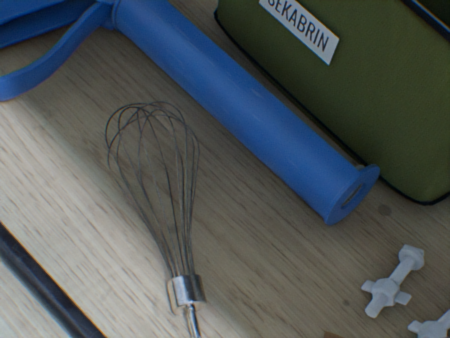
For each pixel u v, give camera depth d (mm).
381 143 603
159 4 611
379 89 580
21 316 490
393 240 601
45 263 516
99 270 523
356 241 592
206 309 526
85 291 511
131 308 513
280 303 543
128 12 618
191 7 702
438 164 579
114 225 547
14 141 568
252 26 644
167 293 526
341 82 603
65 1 645
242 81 584
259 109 577
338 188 554
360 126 609
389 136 594
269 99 579
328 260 575
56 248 525
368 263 582
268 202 593
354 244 589
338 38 581
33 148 568
